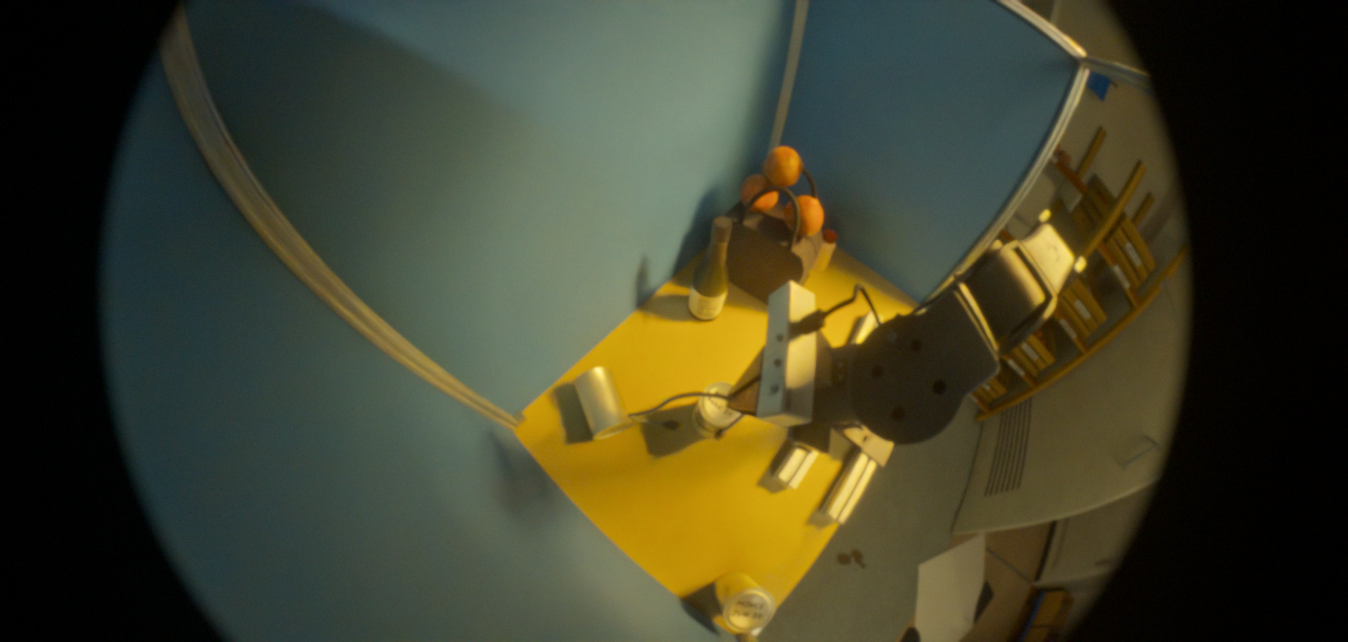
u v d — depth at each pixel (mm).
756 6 373
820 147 655
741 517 443
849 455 484
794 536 411
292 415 81
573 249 428
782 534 416
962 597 493
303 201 141
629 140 383
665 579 386
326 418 107
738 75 462
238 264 79
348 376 157
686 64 364
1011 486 558
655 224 552
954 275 219
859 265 756
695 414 504
